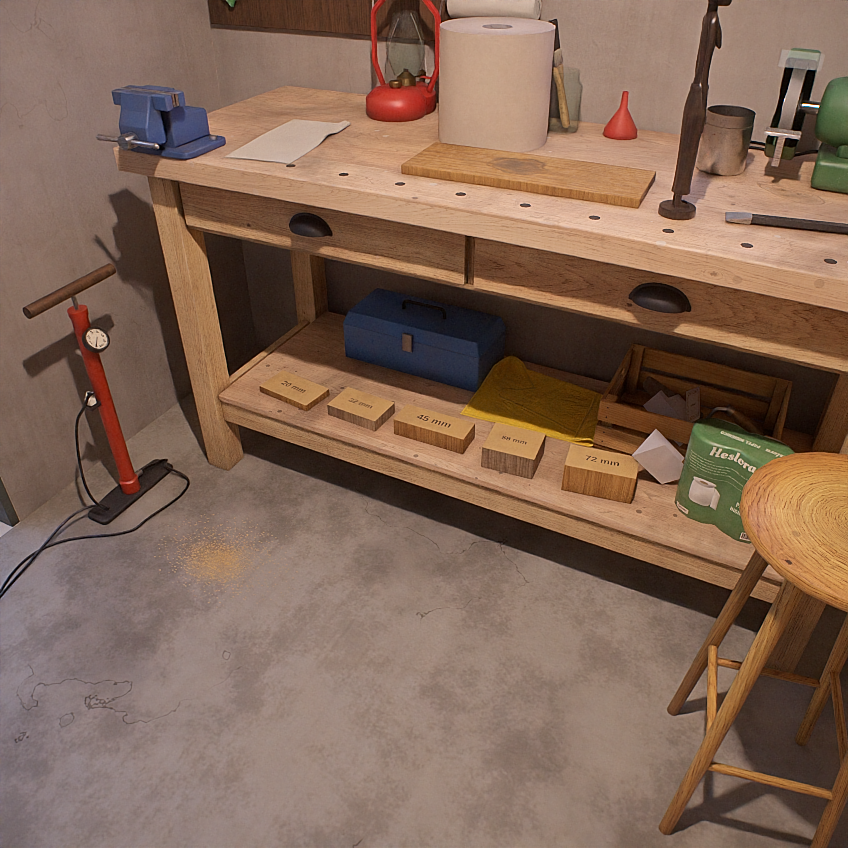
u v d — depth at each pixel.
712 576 1.524
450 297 2.154
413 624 1.656
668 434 1.638
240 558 1.815
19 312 1.753
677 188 1.204
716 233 1.175
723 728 1.112
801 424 1.867
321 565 1.797
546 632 1.636
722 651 1.590
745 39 1.484
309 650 1.601
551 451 1.750
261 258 2.409
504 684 1.531
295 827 1.298
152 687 1.525
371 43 1.854
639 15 1.550
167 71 1.950
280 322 2.523
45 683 1.530
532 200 1.290
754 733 1.435
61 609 1.687
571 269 1.295
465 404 1.904
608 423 1.707
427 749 1.417
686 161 1.173
